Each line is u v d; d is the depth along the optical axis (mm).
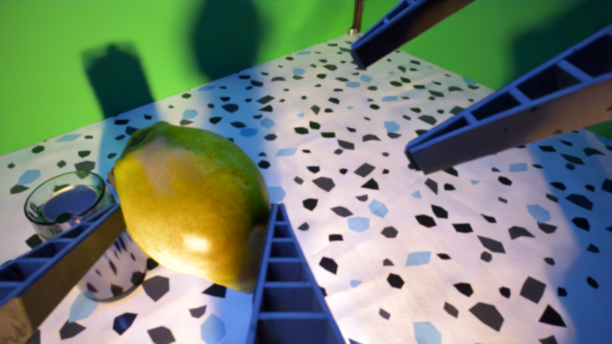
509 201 593
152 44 725
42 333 424
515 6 746
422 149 100
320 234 537
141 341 419
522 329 437
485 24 807
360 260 505
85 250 128
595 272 497
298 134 717
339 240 529
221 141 149
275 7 870
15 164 638
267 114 766
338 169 643
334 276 486
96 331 427
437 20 150
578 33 684
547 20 713
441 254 514
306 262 111
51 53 620
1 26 558
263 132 720
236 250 137
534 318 448
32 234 528
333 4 989
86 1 613
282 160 658
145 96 774
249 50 888
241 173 140
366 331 432
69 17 609
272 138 706
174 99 804
